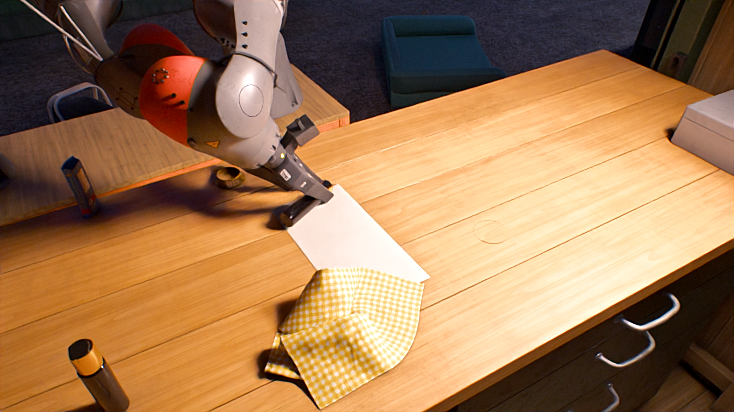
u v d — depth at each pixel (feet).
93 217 3.076
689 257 2.754
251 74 2.236
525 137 3.707
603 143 3.629
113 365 2.287
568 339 2.484
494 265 2.727
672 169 3.377
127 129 4.460
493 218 3.022
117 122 4.555
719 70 4.231
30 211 3.629
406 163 3.473
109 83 2.673
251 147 2.481
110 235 2.950
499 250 2.814
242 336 2.396
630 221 2.984
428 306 2.523
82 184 2.941
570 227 2.952
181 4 14.459
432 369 2.247
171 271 2.728
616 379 3.809
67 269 2.748
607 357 3.327
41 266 2.768
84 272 2.729
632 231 2.918
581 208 3.082
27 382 2.228
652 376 4.401
